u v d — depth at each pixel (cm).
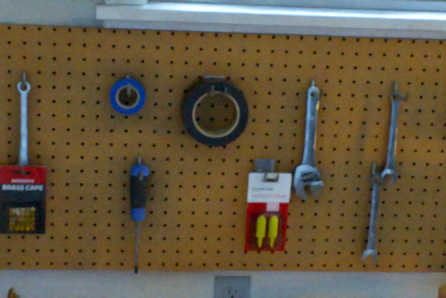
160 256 205.0
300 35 196.5
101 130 197.1
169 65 195.3
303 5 201.7
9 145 195.9
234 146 200.8
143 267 205.2
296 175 201.1
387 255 210.3
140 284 208.5
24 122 193.2
